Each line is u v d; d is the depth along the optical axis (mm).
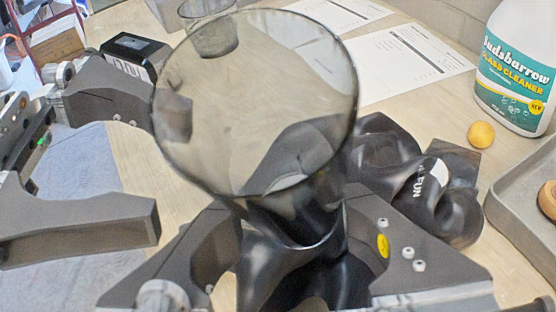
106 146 1794
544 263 276
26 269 1345
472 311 107
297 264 270
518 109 380
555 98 350
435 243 137
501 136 403
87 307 1220
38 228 142
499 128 411
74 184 1644
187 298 118
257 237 266
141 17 733
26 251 157
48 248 161
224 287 323
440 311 110
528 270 293
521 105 374
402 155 357
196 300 124
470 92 459
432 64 506
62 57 1971
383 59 524
